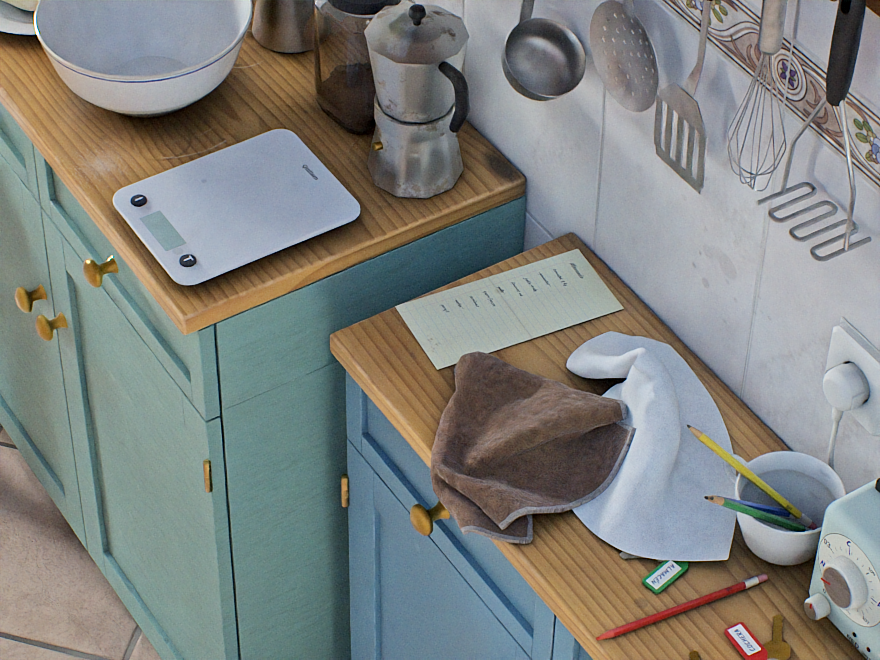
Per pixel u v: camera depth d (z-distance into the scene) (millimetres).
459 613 2391
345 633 2843
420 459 2326
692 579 2117
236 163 2486
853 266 2032
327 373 2518
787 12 1974
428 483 2331
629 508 2146
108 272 2528
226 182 2463
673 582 2114
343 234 2433
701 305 2288
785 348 2181
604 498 2177
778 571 2124
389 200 2473
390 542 2486
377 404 2299
